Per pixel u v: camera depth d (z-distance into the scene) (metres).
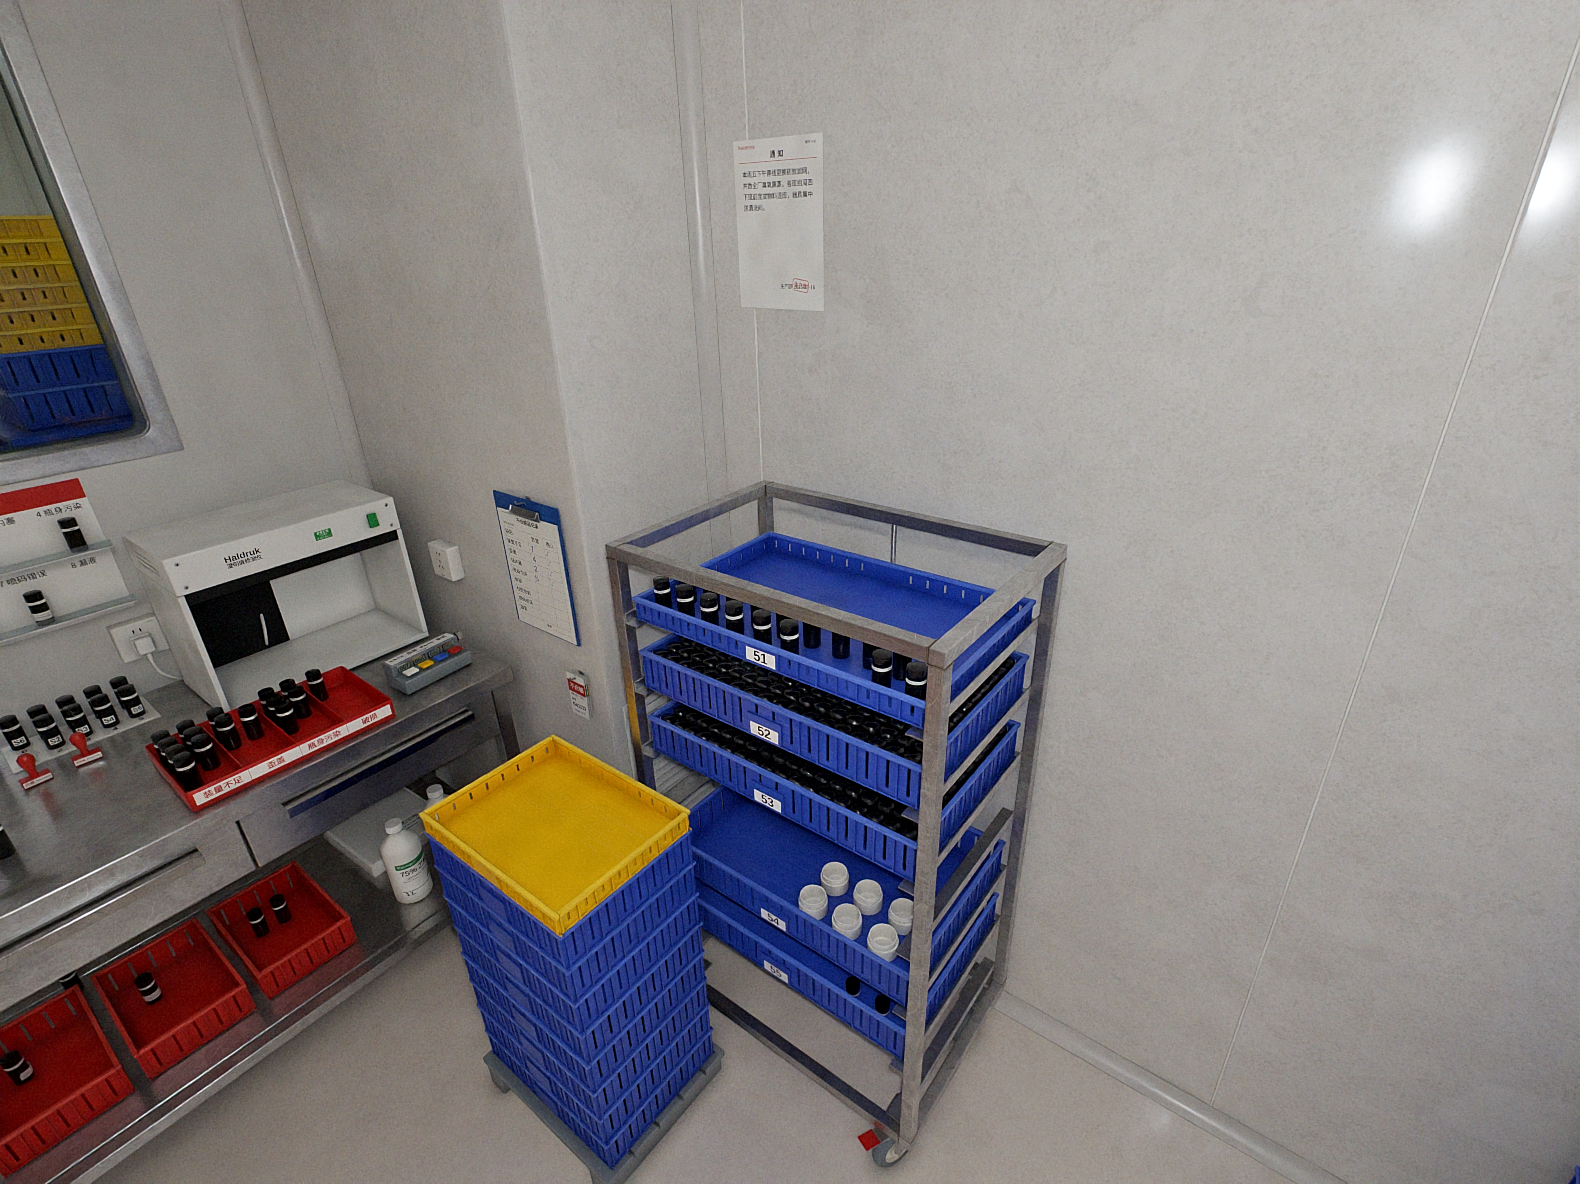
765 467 1.732
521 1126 1.649
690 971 1.552
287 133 1.695
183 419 1.742
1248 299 1.073
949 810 1.251
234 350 1.786
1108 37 1.063
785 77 1.369
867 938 1.438
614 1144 1.488
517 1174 1.566
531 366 1.464
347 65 1.475
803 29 1.318
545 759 1.616
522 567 1.726
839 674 1.144
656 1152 1.596
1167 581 1.280
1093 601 1.372
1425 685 1.111
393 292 1.667
